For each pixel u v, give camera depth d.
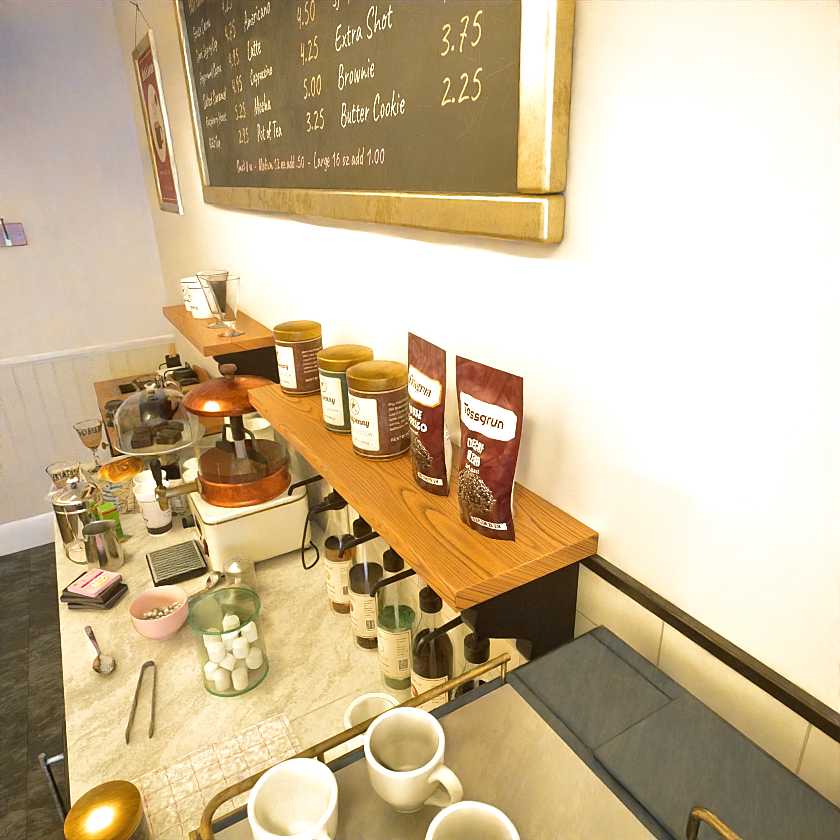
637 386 0.623
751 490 0.538
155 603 1.350
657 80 0.531
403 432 0.913
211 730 1.083
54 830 1.873
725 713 0.605
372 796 0.487
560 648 0.633
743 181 0.485
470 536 0.721
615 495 0.684
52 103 2.800
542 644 0.763
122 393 3.027
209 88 1.665
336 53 0.991
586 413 0.696
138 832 0.814
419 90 0.812
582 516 0.740
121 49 2.844
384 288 1.062
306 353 1.159
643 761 0.503
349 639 1.282
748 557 0.555
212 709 1.126
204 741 1.063
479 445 0.687
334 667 1.211
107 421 2.486
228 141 1.618
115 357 3.259
